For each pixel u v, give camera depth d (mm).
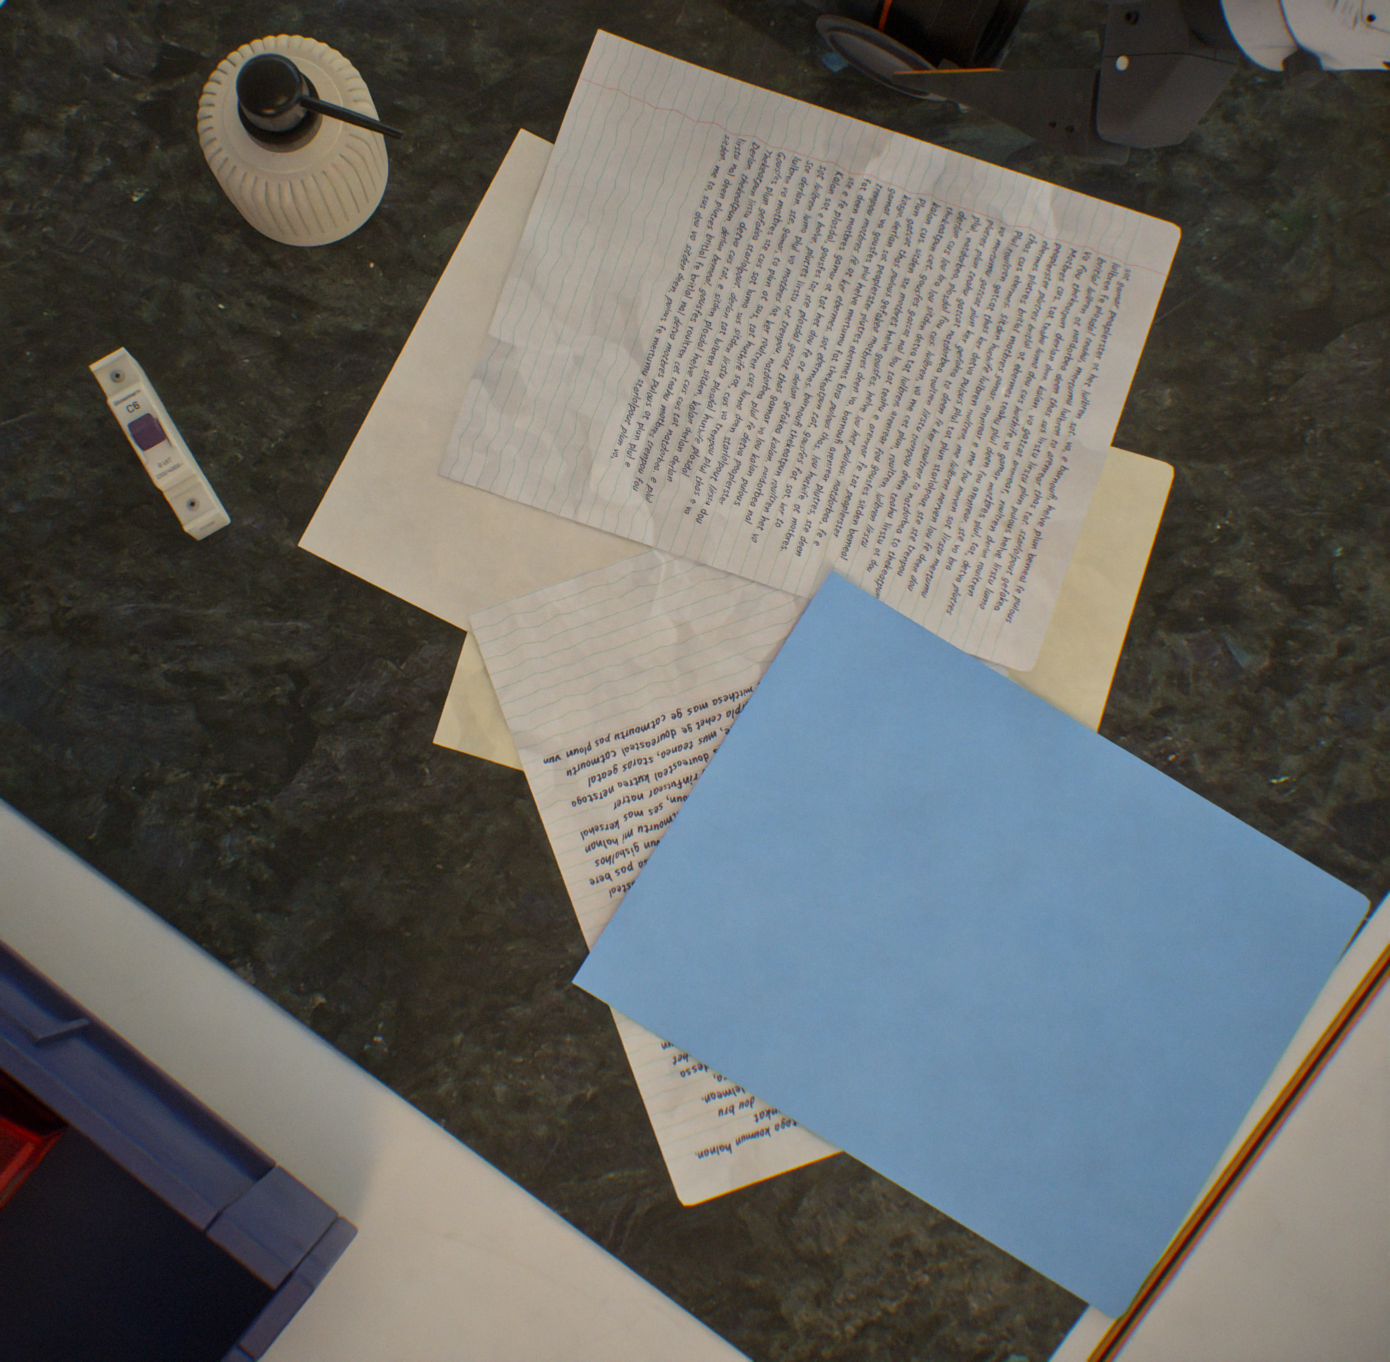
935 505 1534
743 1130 1504
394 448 1540
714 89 1558
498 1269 1500
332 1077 1510
